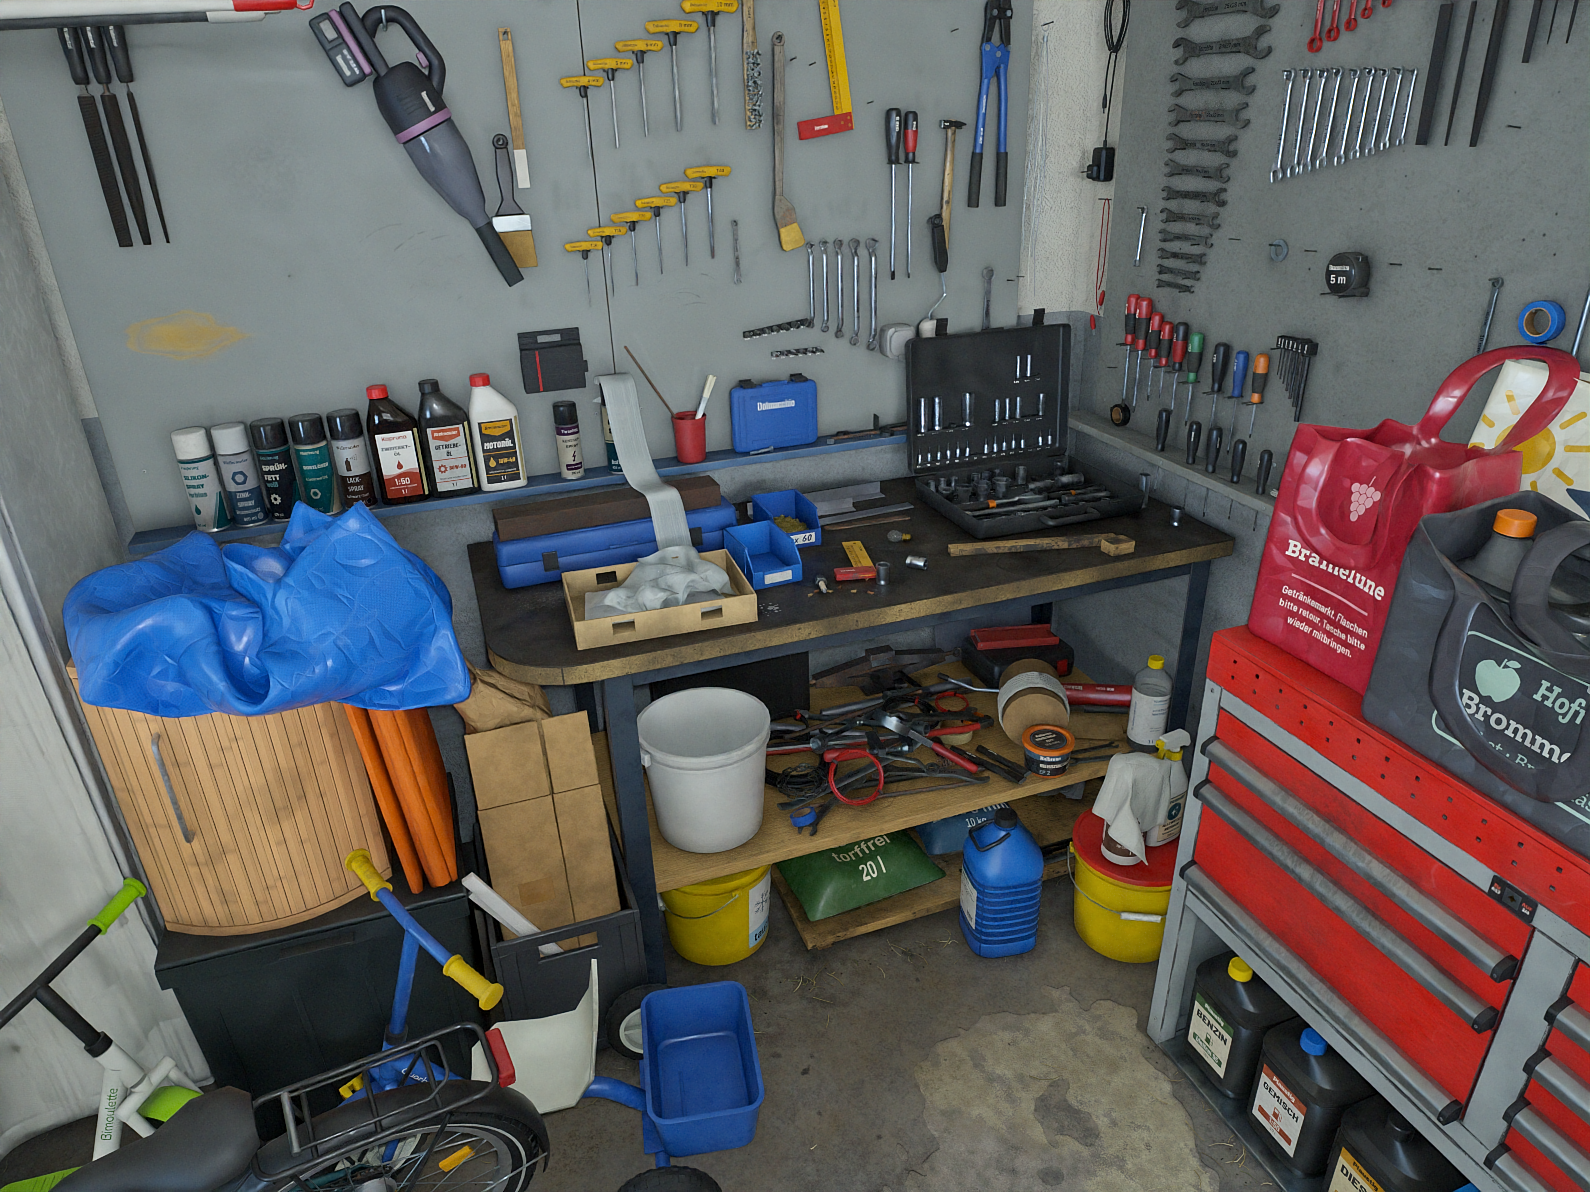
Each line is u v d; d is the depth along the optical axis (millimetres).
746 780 2100
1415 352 1711
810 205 2253
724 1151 1882
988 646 2735
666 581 1954
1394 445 1609
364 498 2109
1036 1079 2002
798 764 2437
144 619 1445
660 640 1856
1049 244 2520
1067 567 2087
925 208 2345
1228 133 2009
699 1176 1660
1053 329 2505
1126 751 2440
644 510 2127
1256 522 2172
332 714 1700
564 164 2052
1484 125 1528
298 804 1697
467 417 2132
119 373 1929
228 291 1938
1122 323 2424
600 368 2239
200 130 1821
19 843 1631
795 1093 1991
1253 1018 1845
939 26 2192
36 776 1608
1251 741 1651
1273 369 2013
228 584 1731
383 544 1583
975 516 2315
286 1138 1361
